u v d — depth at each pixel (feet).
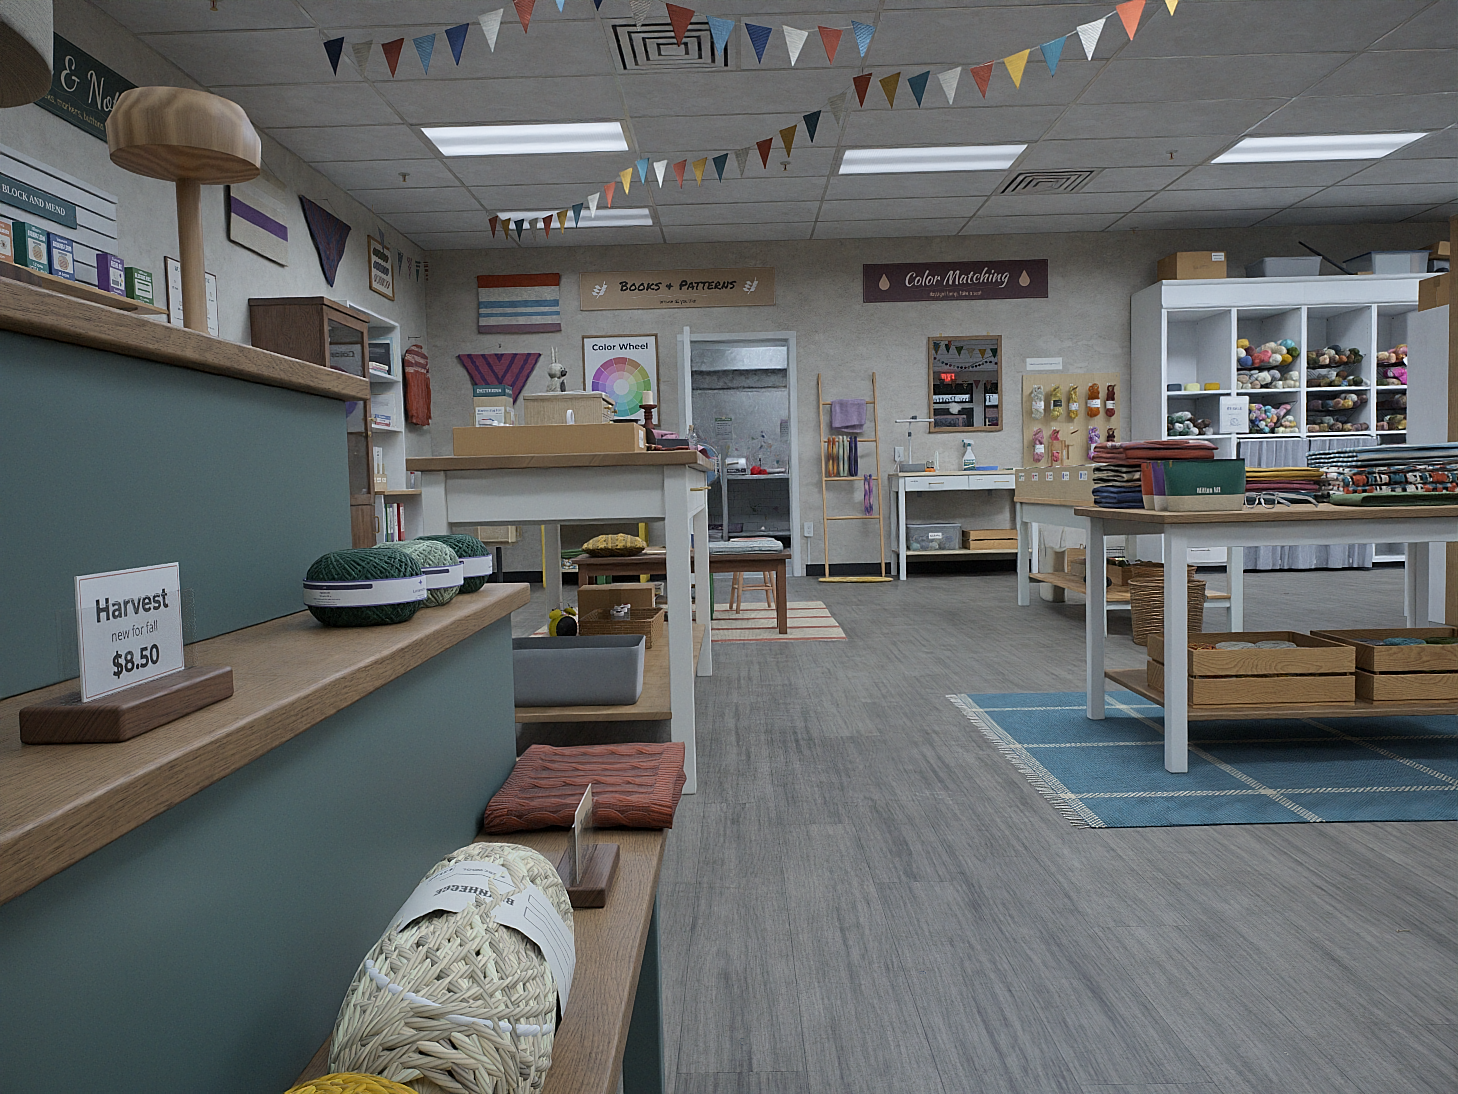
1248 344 26.835
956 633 17.897
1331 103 19.139
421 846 2.900
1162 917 6.283
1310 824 7.856
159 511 2.518
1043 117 19.503
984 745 10.403
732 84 17.491
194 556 2.675
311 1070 2.112
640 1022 4.337
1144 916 6.304
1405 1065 4.668
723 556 18.037
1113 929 6.135
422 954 1.791
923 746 10.425
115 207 14.432
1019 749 10.155
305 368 3.236
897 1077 4.676
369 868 2.496
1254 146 21.526
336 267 22.363
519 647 9.958
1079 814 8.176
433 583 3.310
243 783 1.879
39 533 2.084
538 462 8.768
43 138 13.047
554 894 2.251
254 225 18.556
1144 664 14.566
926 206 25.674
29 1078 1.304
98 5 14.121
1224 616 19.142
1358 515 8.978
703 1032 5.101
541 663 9.207
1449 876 6.797
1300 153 22.085
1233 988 5.401
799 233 28.148
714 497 43.769
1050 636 17.301
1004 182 23.705
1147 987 5.434
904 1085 4.613
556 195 23.885
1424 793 8.477
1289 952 5.787
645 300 28.967
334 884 2.282
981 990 5.447
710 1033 5.090
